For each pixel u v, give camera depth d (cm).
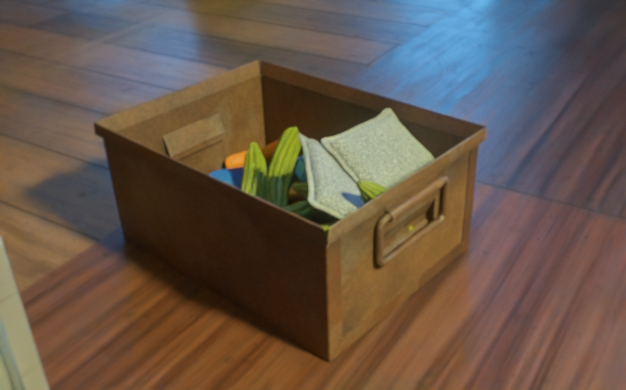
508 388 74.5
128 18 199.8
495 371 76.7
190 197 84.4
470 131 89.0
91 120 138.7
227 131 110.6
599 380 75.1
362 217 72.4
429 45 171.3
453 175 86.3
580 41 170.3
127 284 92.3
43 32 190.7
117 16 202.0
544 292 88.2
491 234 99.7
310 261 73.2
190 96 102.9
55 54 174.4
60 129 135.5
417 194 79.5
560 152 120.7
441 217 86.1
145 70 162.4
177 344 82.1
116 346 82.1
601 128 128.3
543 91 144.1
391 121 93.3
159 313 87.0
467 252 96.1
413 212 81.8
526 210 104.9
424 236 85.9
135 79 157.6
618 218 102.2
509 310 85.4
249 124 113.9
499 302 86.8
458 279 91.0
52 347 82.3
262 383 76.3
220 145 110.5
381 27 185.0
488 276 91.3
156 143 100.8
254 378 77.0
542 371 76.5
